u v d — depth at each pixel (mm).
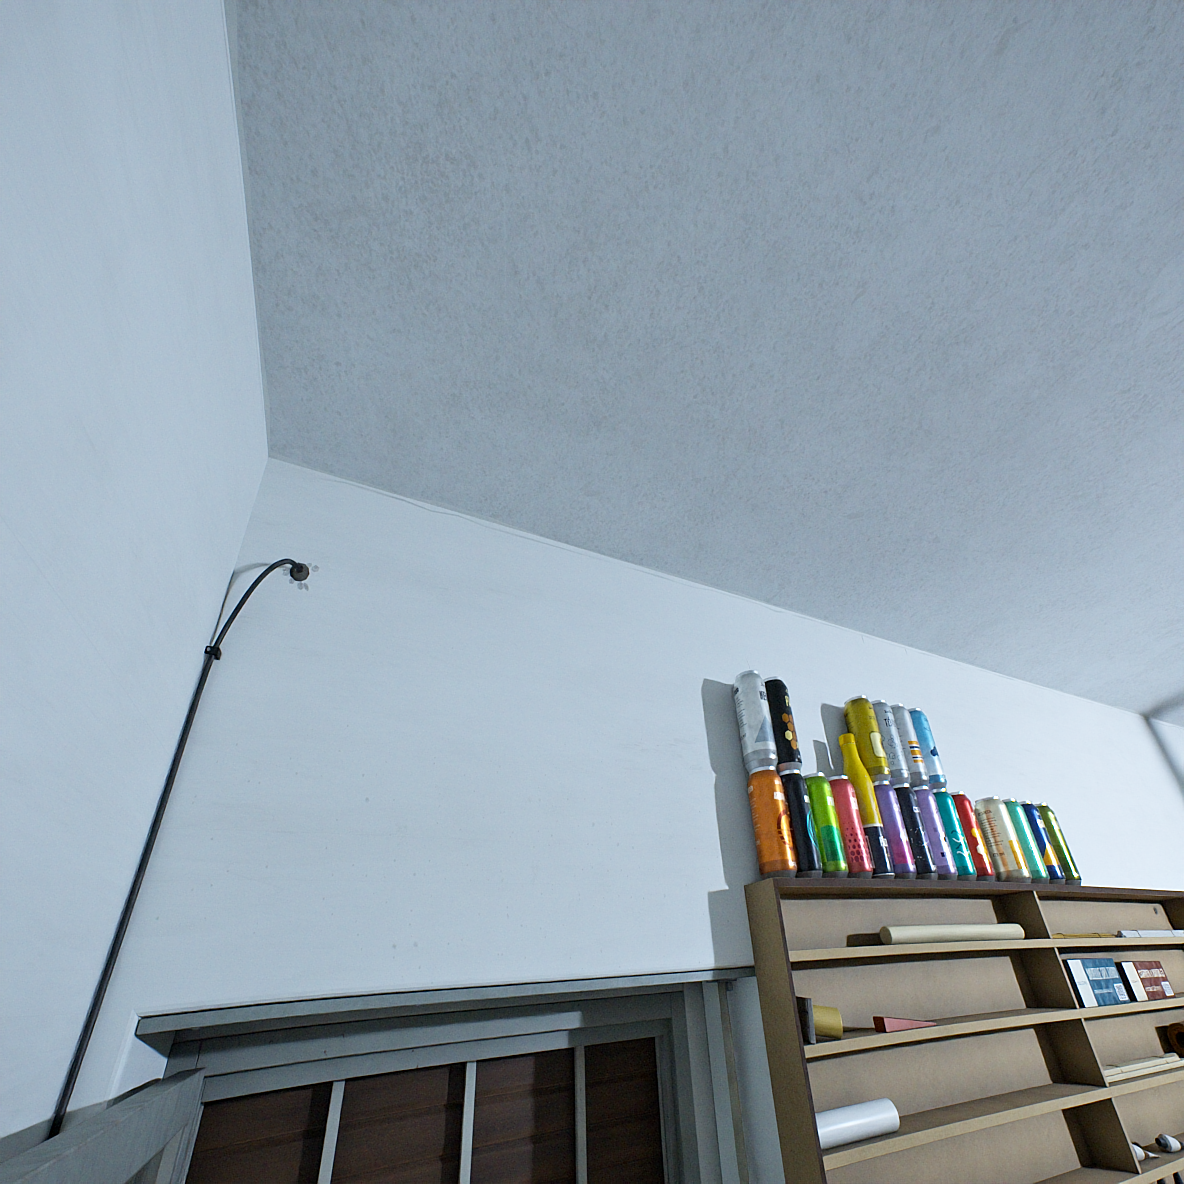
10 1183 237
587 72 551
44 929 420
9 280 297
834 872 922
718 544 1077
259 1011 571
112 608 441
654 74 558
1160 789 1807
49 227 320
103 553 417
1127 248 752
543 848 775
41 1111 461
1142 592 1391
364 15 507
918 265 730
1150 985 1208
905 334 800
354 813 681
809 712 1157
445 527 917
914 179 656
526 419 828
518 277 682
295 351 713
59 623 378
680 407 845
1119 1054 1168
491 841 746
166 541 518
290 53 519
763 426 888
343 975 611
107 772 474
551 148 592
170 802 602
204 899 583
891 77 585
